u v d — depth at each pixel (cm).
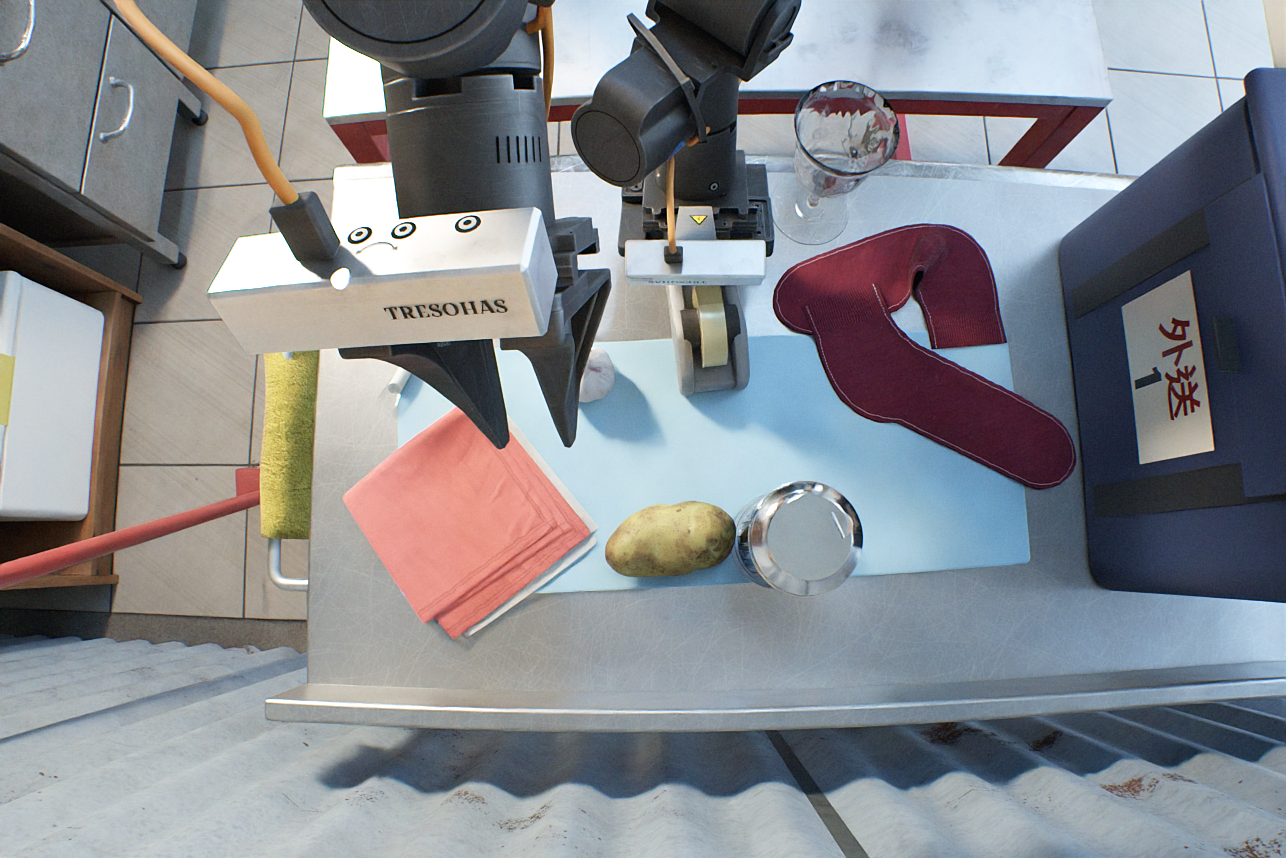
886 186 71.2
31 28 99.5
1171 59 161.5
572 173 71.1
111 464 145.1
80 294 143.0
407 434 67.5
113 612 143.4
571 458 67.3
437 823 49.2
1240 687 57.4
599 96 42.9
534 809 56.3
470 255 19.0
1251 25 163.2
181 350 150.5
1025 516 66.9
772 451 67.5
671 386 68.2
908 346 68.6
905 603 66.1
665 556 62.2
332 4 17.5
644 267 50.6
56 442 128.5
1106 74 73.9
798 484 53.7
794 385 68.3
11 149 101.9
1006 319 69.6
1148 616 66.0
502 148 25.4
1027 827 46.0
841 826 52.0
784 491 53.5
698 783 62.2
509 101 25.1
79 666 108.0
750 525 54.2
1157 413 55.7
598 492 67.0
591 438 67.6
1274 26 79.0
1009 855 44.4
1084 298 65.8
